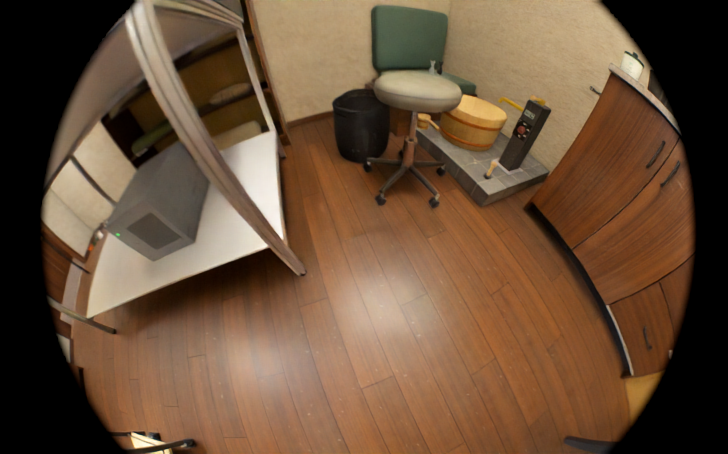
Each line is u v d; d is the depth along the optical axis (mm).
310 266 741
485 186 840
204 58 714
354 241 802
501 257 730
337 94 1391
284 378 505
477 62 1065
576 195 547
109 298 384
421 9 876
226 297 662
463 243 778
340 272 725
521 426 346
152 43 72
